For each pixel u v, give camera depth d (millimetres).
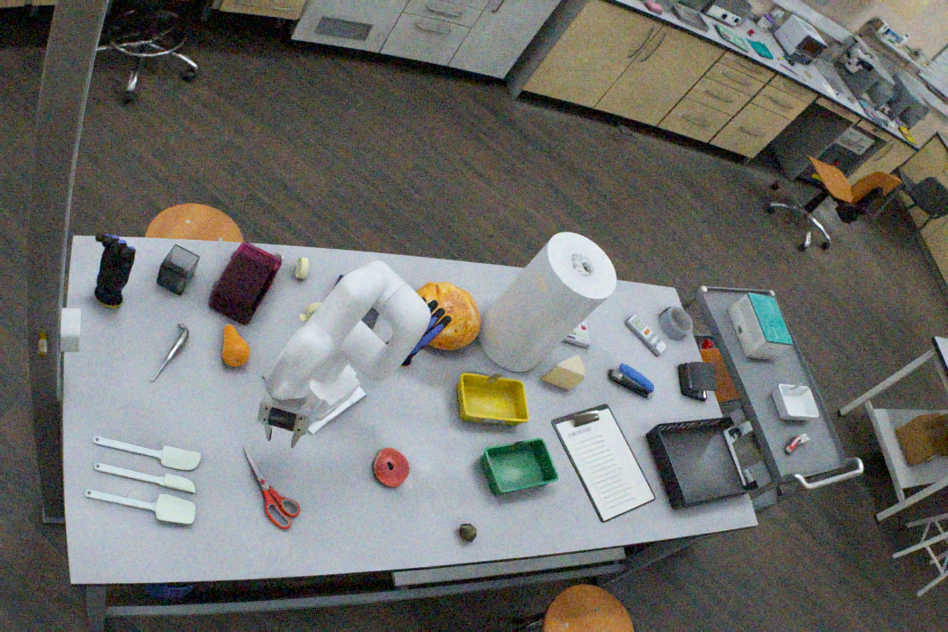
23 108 2719
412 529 1865
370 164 3506
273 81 3478
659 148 4792
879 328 5219
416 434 1993
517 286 2068
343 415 1918
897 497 4368
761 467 3038
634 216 4276
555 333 2081
